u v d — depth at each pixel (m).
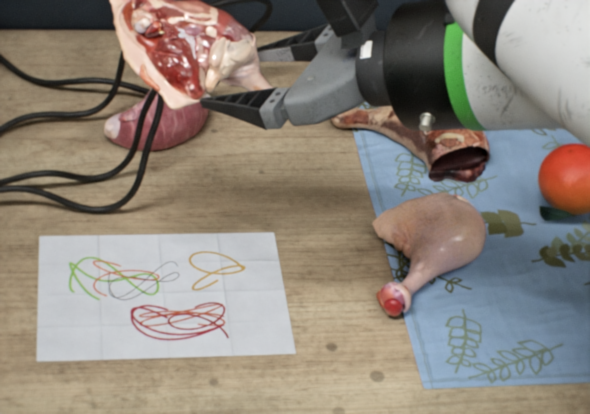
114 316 1.194
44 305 1.196
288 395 1.143
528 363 1.203
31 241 1.261
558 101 0.742
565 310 1.263
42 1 1.527
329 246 1.301
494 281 1.285
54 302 1.200
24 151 1.367
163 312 1.205
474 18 0.781
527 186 1.409
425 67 0.929
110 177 1.340
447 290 1.268
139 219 1.303
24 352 1.149
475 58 0.906
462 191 1.390
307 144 1.427
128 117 1.364
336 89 0.977
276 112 0.988
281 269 1.268
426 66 0.929
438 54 0.923
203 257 1.268
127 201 1.288
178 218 1.310
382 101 0.989
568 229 1.360
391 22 0.954
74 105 1.439
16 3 1.523
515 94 0.899
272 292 1.241
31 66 1.488
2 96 1.438
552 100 0.747
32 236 1.267
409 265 1.290
